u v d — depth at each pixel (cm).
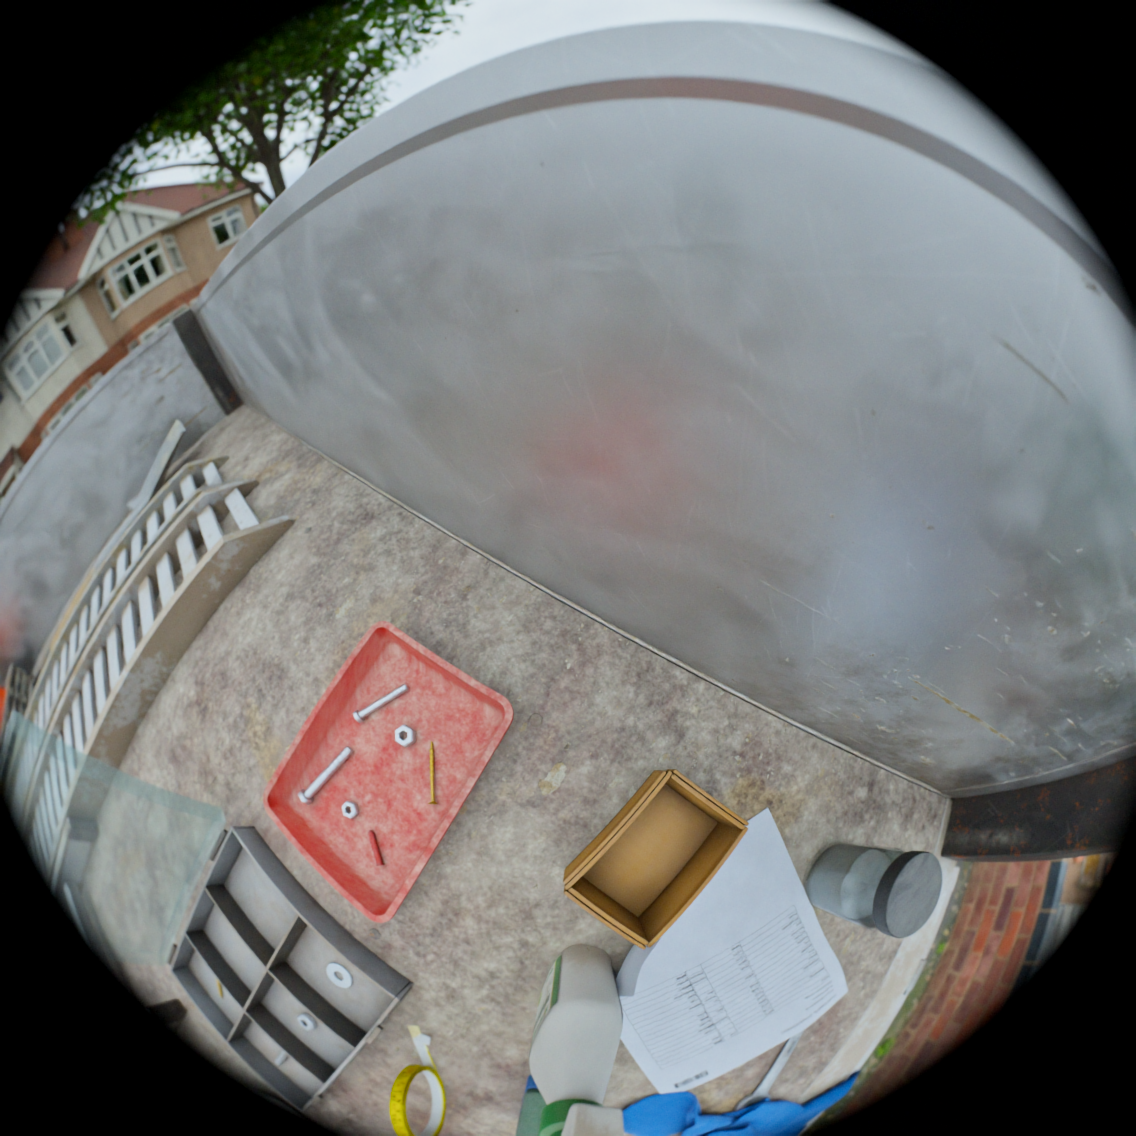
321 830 21.6
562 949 17.6
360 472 46.4
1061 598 5.4
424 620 35.3
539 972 16.1
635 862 22.1
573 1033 7.7
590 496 21.6
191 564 33.8
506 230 10.3
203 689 28.1
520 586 37.7
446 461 28.6
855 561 13.3
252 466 54.5
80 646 20.7
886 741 21.2
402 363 21.1
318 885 18.5
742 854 21.7
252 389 55.9
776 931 16.6
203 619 33.0
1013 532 6.6
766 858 21.1
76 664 19.2
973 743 13.7
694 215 7.1
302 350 27.7
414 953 16.1
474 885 20.9
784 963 14.2
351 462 45.6
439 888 20.4
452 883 20.8
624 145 5.9
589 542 25.7
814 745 26.9
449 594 37.2
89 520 37.5
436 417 24.2
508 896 20.5
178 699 26.6
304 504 46.3
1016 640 8.2
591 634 34.6
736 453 13.6
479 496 30.0
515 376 17.1
